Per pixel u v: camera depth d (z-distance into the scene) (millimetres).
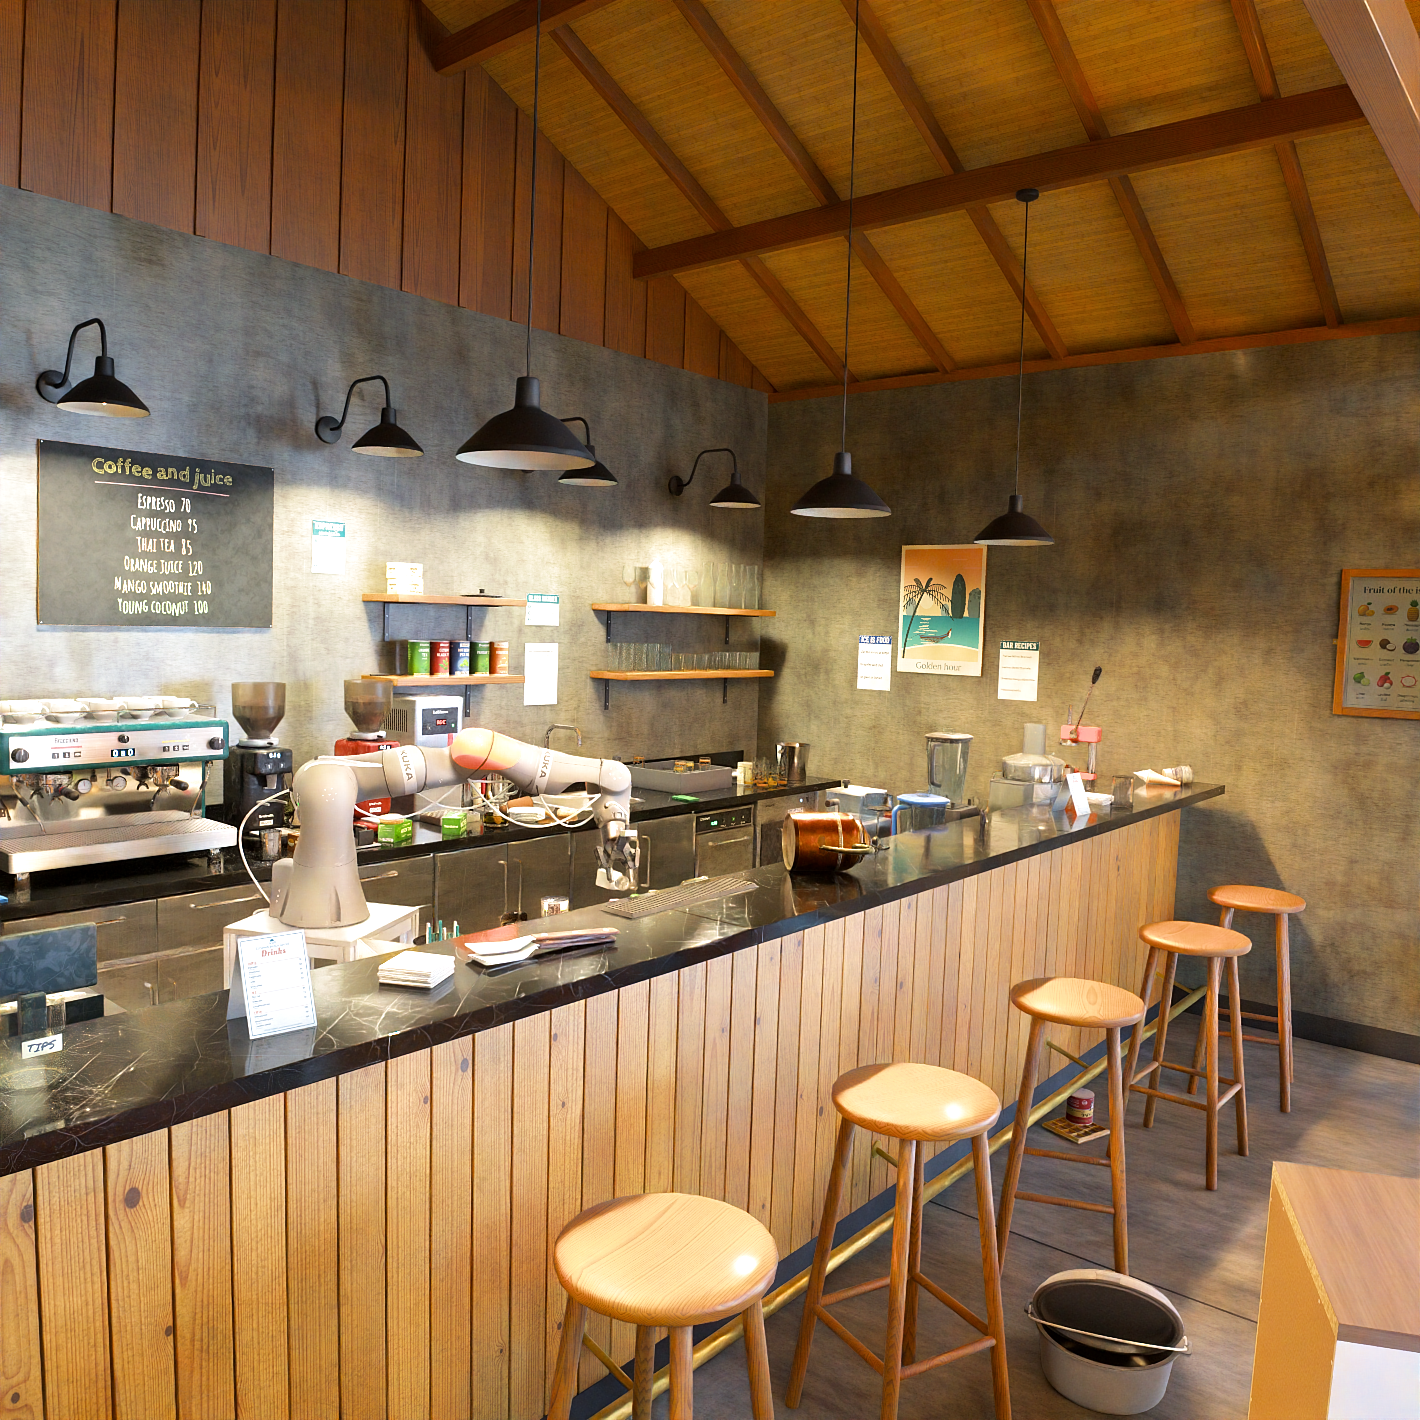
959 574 5968
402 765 3154
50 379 3751
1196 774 5231
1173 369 5237
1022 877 3875
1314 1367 1577
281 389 4414
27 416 3725
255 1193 1778
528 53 4866
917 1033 3387
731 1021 2690
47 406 3771
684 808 5324
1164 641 5308
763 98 4662
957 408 5958
